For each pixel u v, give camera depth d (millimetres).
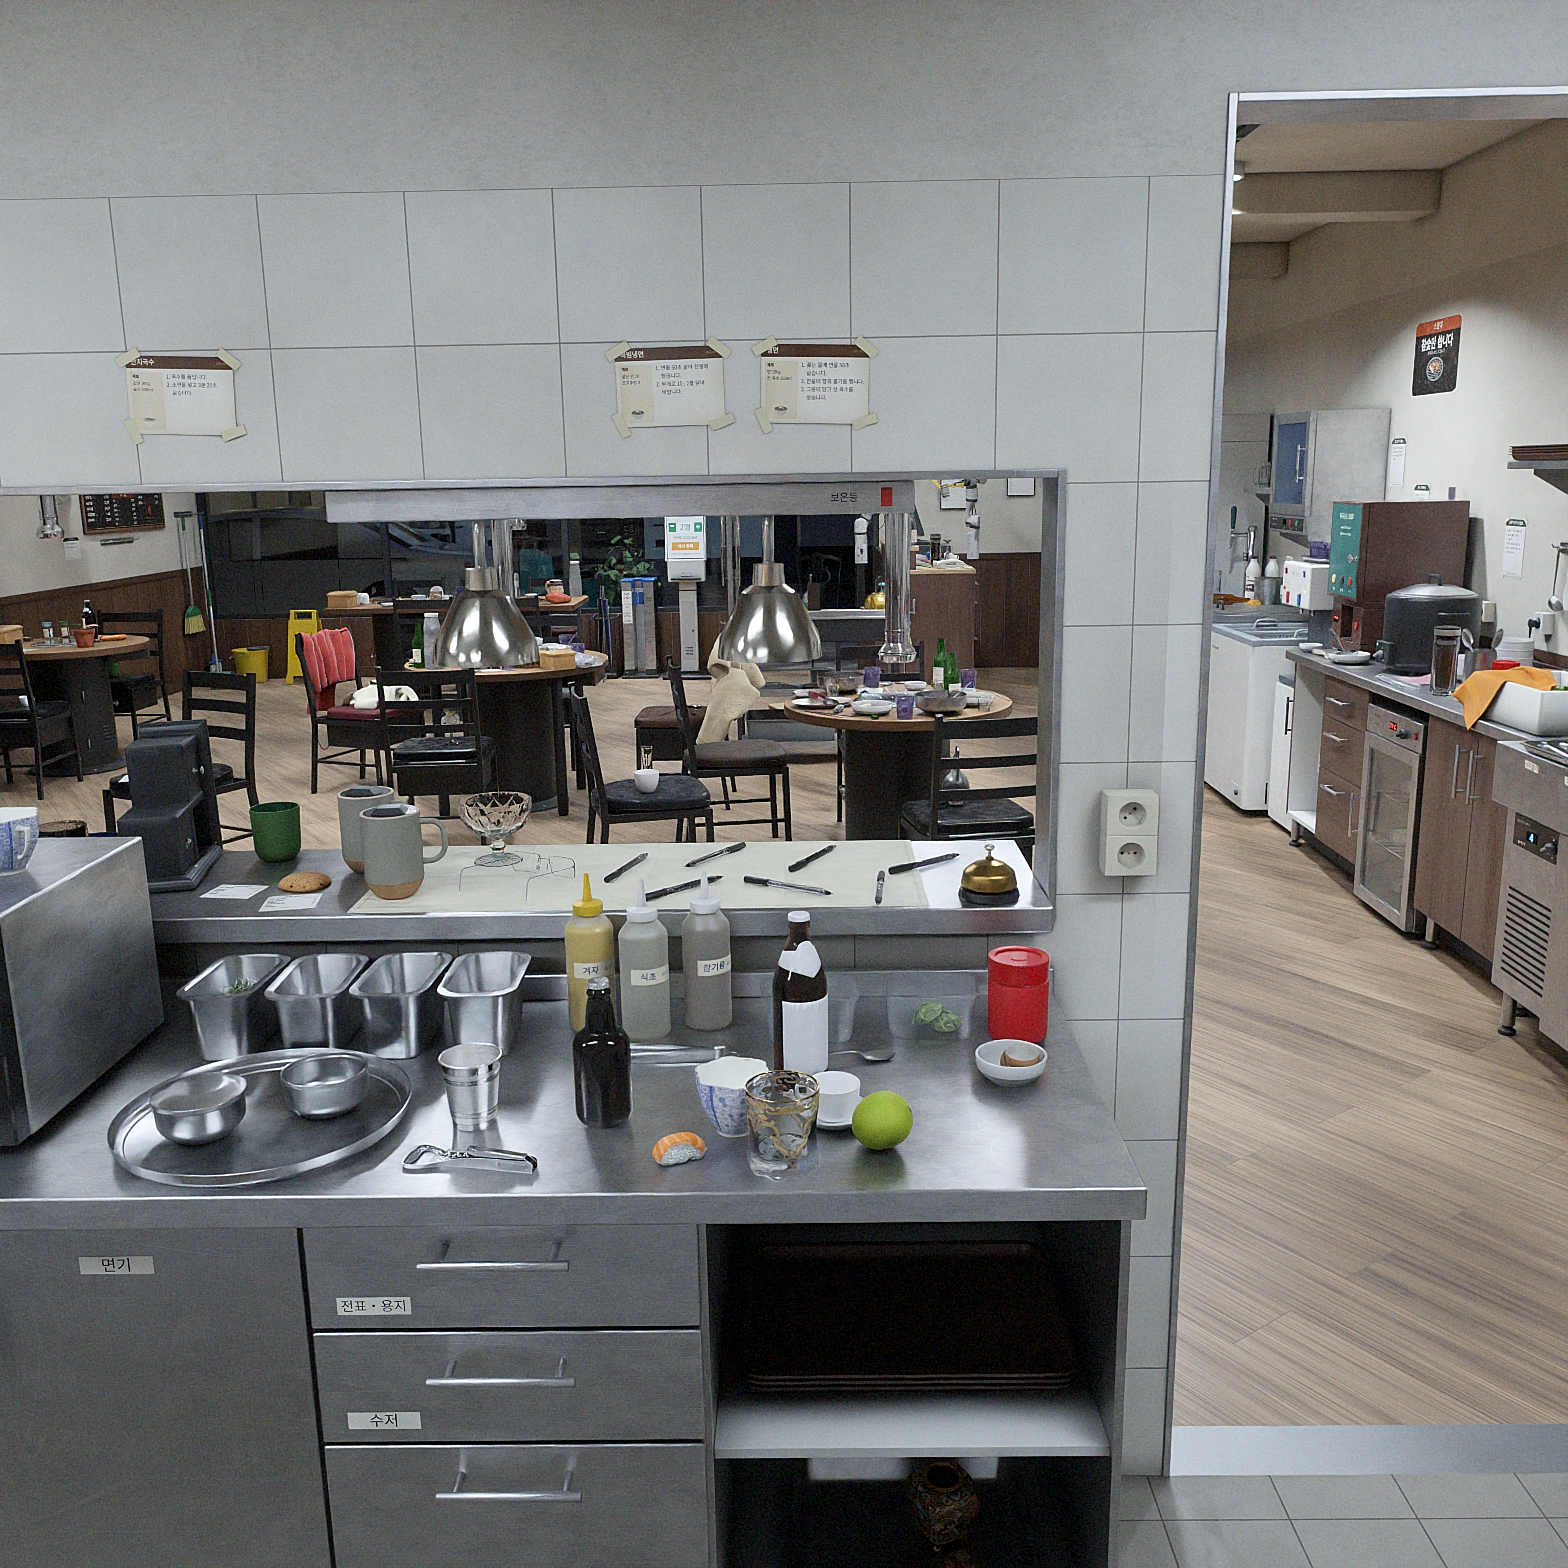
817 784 7407
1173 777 2036
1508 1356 2579
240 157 1866
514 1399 1624
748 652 1983
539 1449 1638
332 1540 1684
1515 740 4023
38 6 1829
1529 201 5074
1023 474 1941
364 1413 1629
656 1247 1579
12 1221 1548
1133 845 2031
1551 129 4920
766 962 2105
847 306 1899
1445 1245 2948
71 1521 1667
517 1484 1648
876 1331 1858
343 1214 1541
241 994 1868
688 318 1905
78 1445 1644
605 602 11240
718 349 1911
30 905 1665
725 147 1857
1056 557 1966
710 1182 1552
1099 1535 1734
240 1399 1628
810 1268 2008
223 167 1869
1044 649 2072
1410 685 4879
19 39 1838
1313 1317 2707
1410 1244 2954
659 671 11616
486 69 1839
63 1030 1735
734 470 1948
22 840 1753
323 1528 1665
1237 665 6575
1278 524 6744
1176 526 1958
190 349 1921
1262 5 1812
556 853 2349
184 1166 1603
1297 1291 2793
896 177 1863
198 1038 1889
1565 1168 3259
